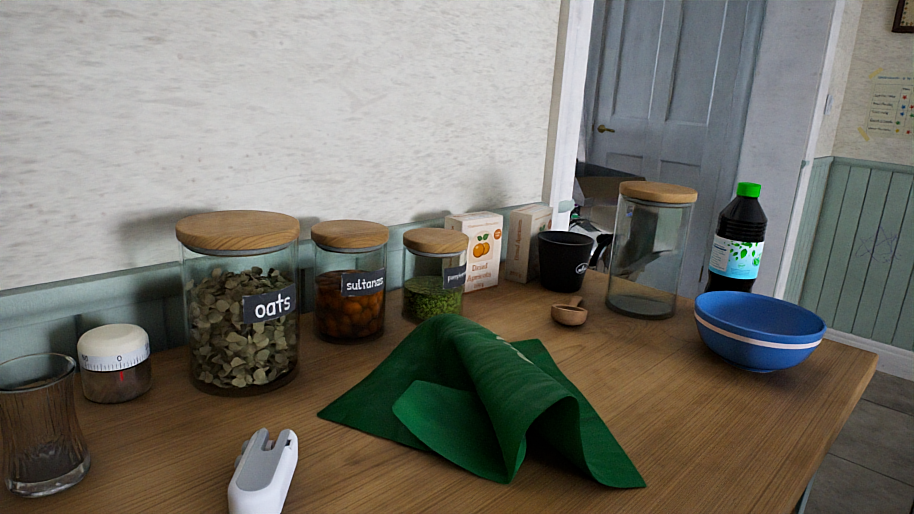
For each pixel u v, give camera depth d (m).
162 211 0.645
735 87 3.116
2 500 0.412
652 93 3.460
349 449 0.504
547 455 0.513
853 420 2.369
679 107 3.370
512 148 1.056
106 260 0.615
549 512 0.443
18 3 0.507
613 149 3.696
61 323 0.590
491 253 0.911
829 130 2.725
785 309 0.748
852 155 2.797
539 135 1.104
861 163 2.760
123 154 0.602
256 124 0.700
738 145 3.145
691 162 3.364
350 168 0.814
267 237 0.541
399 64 0.831
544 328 0.787
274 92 0.706
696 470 0.502
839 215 2.876
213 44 0.641
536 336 0.760
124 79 0.585
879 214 2.751
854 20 2.618
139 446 0.487
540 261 0.938
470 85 0.942
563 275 0.915
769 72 2.510
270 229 0.557
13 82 0.519
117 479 0.445
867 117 2.726
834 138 2.837
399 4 0.806
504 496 0.458
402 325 0.769
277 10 0.684
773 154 2.555
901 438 2.249
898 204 2.690
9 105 0.521
